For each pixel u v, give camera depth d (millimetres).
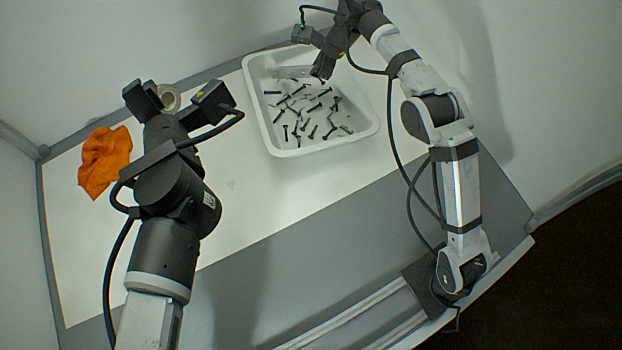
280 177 769
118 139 780
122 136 794
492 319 1271
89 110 794
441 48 819
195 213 271
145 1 646
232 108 370
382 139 830
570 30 463
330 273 666
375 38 523
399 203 747
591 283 1335
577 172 564
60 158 773
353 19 553
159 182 262
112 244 669
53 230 670
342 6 551
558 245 1443
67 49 614
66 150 788
